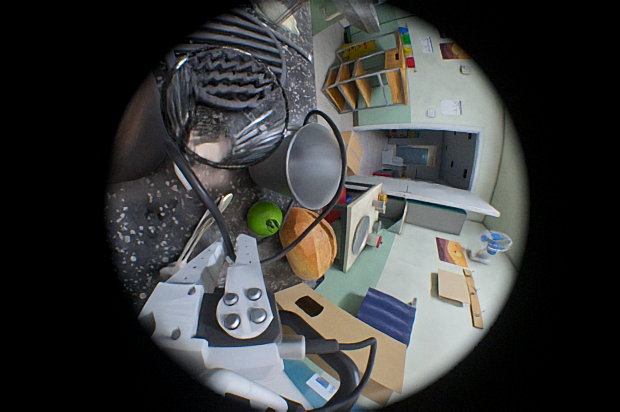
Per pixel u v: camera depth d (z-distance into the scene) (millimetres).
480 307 346
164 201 80
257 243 161
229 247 89
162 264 79
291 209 188
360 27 532
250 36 78
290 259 172
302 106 187
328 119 123
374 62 1368
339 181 138
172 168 82
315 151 140
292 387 61
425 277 710
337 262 933
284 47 124
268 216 142
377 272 852
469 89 739
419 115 1350
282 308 187
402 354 111
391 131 4200
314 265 172
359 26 525
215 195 122
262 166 115
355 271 892
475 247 798
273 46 105
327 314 196
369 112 1807
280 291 229
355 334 156
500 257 560
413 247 1034
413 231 1272
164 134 54
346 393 54
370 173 3274
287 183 92
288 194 106
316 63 1113
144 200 64
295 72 156
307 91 186
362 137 2479
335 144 122
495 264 534
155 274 72
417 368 244
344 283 802
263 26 79
